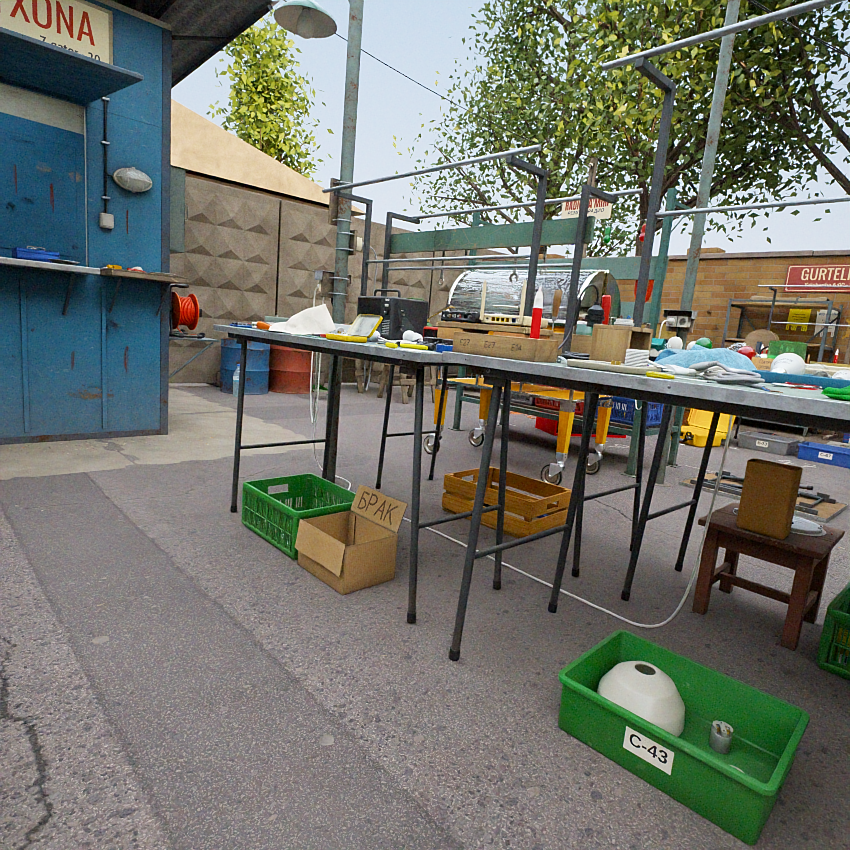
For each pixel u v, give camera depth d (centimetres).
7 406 295.4
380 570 175.2
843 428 76.4
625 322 113.8
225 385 551.1
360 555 168.4
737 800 94.3
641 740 105.3
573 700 114.9
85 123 298.6
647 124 805.0
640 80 800.1
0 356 289.7
